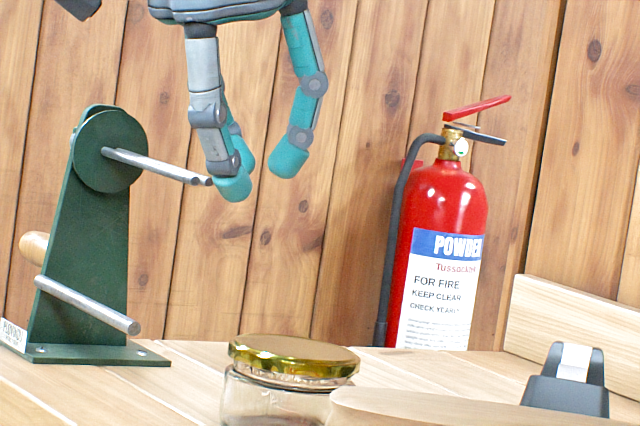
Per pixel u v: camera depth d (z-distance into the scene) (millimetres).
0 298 2681
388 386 1430
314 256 2940
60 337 1382
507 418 1039
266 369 1174
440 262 2865
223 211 2844
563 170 1644
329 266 2959
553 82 1669
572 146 1635
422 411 1029
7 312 2691
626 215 1574
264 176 2871
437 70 3001
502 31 3054
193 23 1103
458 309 2889
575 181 1629
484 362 1595
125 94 2727
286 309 2930
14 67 2633
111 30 2699
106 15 2691
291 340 1236
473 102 3048
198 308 2850
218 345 1496
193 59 1106
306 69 1148
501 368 1578
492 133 3078
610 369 1541
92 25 2683
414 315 2877
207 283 2850
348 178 2949
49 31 2650
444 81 3012
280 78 2856
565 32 1654
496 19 3044
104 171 1363
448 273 2870
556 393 1190
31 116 2661
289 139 1161
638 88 1568
